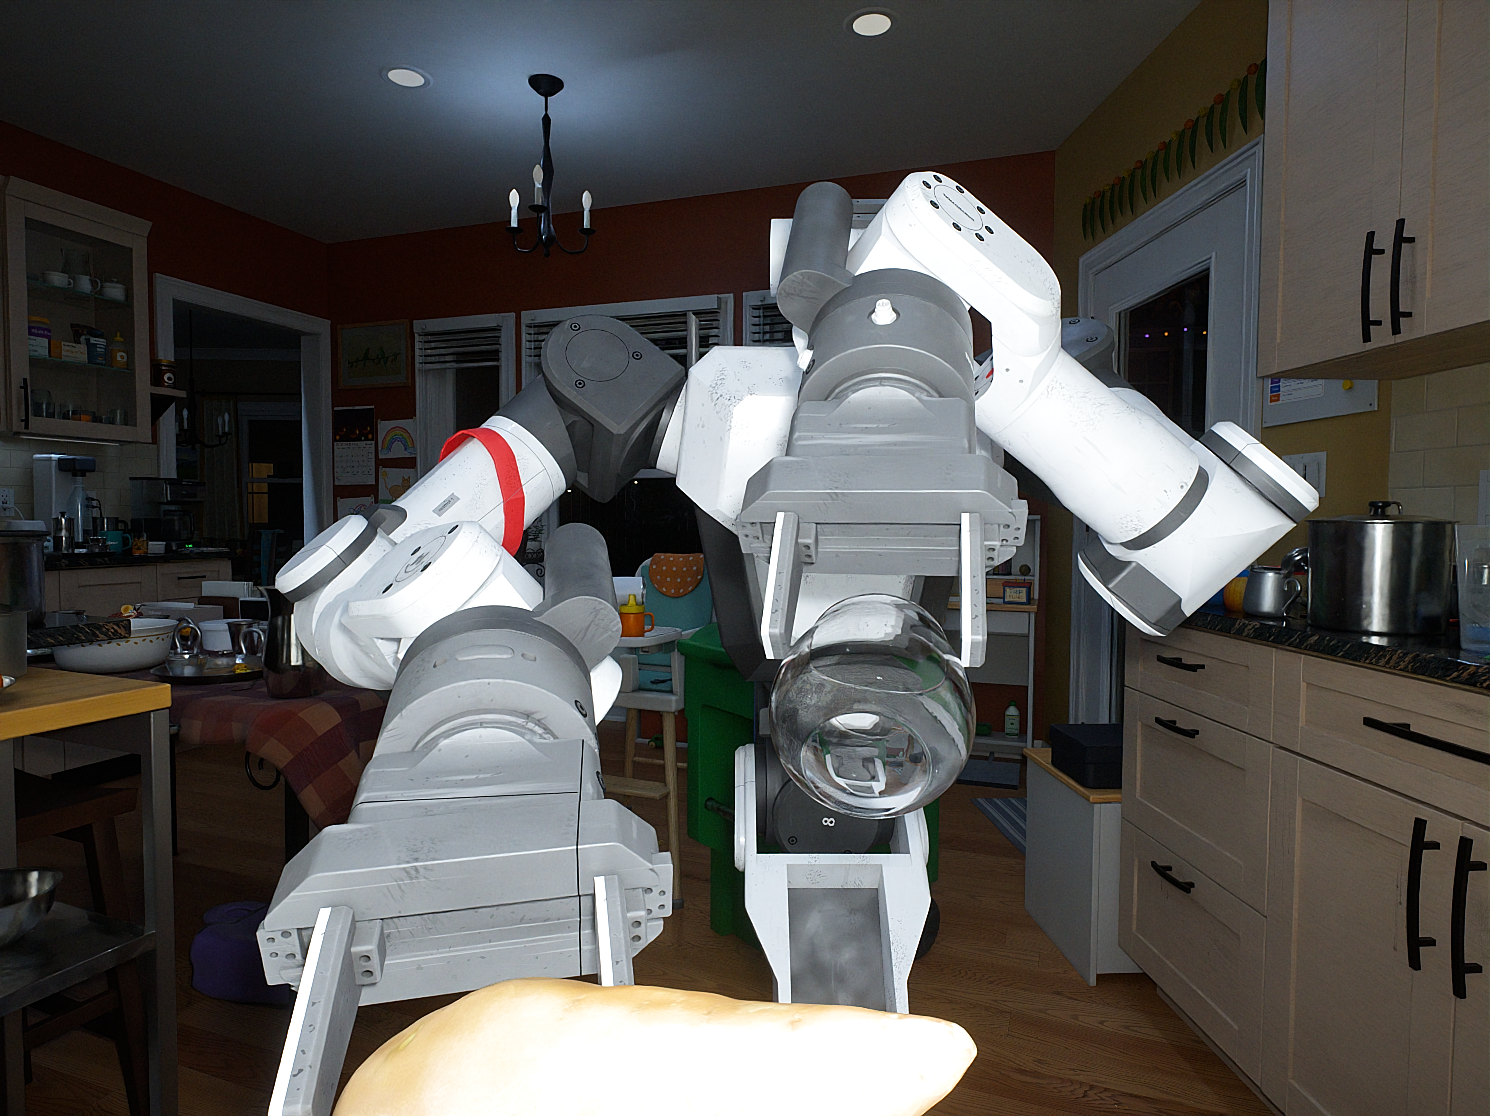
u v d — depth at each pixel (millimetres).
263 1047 1765
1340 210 1686
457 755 314
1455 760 1109
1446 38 1449
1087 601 3477
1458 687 1110
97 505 3948
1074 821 2095
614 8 2756
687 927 2292
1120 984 2023
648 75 3173
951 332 421
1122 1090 1647
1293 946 1399
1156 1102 1614
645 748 4060
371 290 5064
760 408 704
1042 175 3815
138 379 3788
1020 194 3849
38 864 2679
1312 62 1763
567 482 761
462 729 320
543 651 365
